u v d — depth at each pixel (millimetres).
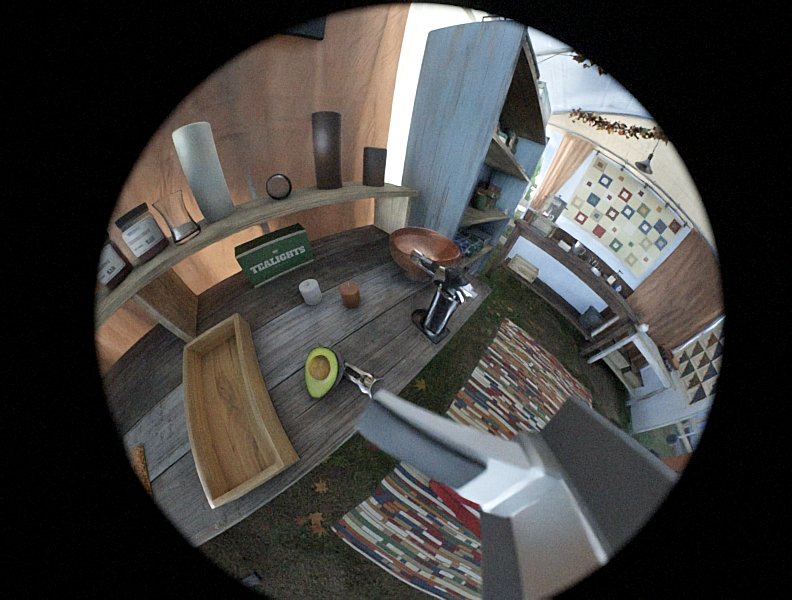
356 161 467
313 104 212
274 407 195
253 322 275
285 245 333
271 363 237
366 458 665
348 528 409
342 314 335
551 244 1180
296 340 276
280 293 337
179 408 119
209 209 152
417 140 437
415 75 273
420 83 260
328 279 394
